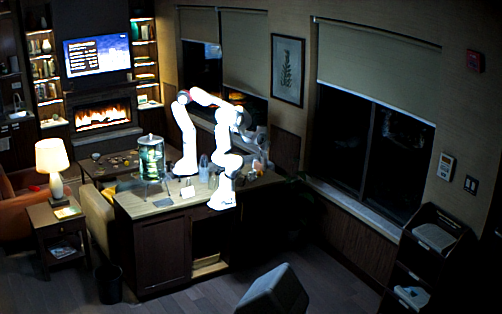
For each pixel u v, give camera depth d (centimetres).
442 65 198.0
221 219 363.5
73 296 379.8
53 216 382.5
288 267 242.5
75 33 552.2
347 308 320.8
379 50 256.2
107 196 413.3
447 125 213.7
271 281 233.9
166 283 356.6
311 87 342.7
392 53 245.0
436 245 227.0
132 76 610.4
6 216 418.1
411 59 229.7
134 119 647.4
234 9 404.5
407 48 228.9
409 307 260.4
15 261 436.8
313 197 384.3
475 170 200.6
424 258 262.9
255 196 338.4
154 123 654.4
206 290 364.9
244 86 447.6
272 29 357.1
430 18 189.0
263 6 354.5
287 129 391.9
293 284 239.9
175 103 333.8
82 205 429.6
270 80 386.9
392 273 273.3
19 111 594.9
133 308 357.6
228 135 276.3
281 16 337.5
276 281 232.4
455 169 218.5
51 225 371.8
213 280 374.9
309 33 313.5
